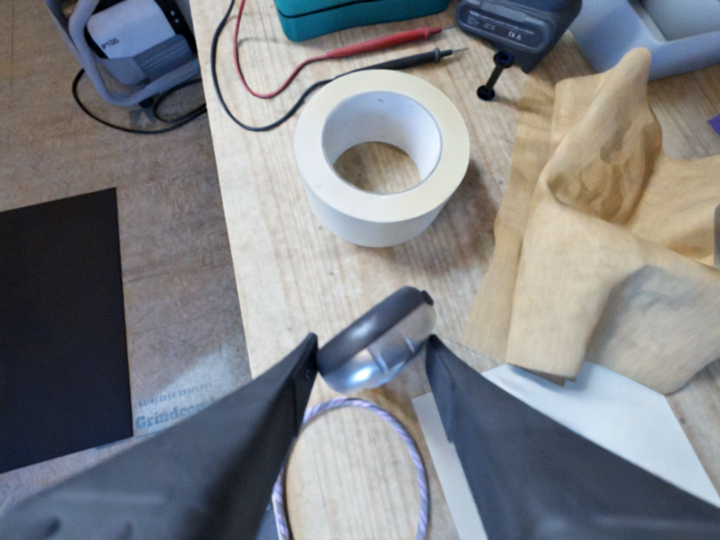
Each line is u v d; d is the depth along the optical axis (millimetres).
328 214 190
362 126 223
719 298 162
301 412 97
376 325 98
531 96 254
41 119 1238
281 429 79
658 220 211
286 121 246
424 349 202
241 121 245
